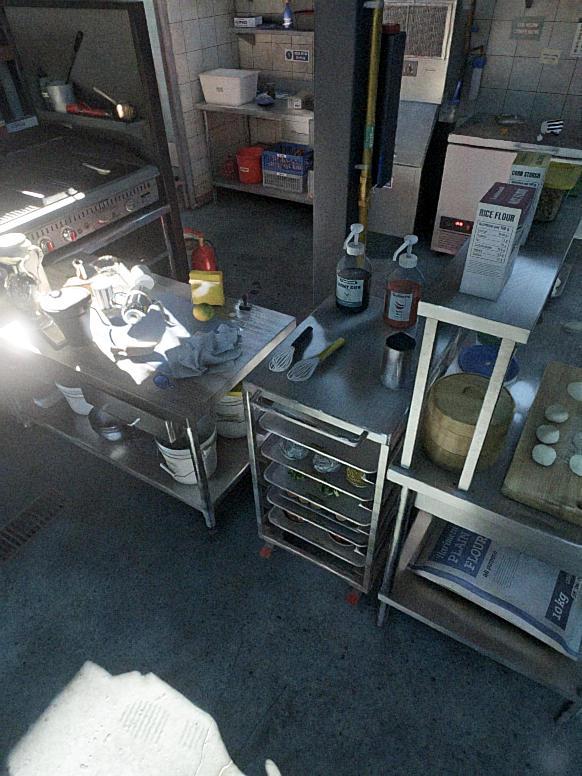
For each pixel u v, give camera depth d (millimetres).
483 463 1194
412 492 1291
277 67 4428
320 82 1580
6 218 2361
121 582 1945
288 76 4423
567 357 1546
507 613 1523
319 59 1542
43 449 2478
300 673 1685
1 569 1999
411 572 1709
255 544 2054
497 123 3501
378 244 4079
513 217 834
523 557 1609
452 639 1755
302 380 1399
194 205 4673
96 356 1862
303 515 1741
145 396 1687
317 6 1461
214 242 4182
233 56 4489
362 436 1258
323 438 1515
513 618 1516
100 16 2545
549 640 1469
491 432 1123
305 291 3552
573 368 1458
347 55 1495
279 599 1878
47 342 1804
